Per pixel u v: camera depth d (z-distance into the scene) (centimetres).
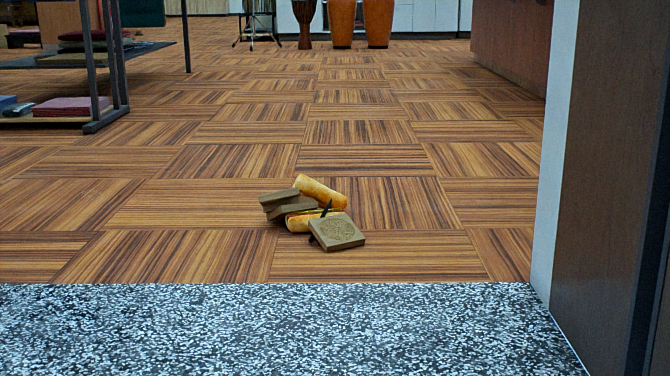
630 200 82.2
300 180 163.5
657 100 74.9
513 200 175.8
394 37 713.2
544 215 117.4
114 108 297.0
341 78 416.1
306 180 163.5
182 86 390.9
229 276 131.5
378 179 196.6
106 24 285.5
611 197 88.0
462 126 269.4
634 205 81.1
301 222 152.0
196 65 498.4
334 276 130.9
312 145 240.0
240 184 193.3
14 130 273.3
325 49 613.9
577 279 101.0
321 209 170.6
